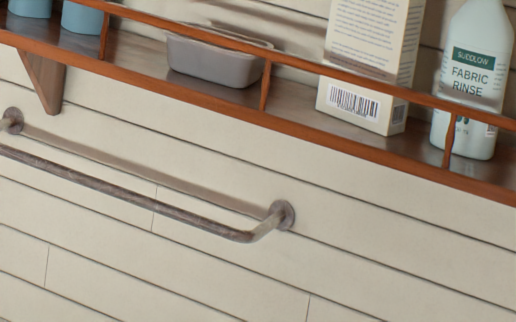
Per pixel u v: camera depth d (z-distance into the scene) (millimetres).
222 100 1756
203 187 2001
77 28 1973
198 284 2022
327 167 1896
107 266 2106
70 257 2136
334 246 1910
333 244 1903
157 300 2062
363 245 1880
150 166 2044
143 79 1813
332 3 1750
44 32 1949
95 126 2087
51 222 2148
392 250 1859
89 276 2121
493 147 1676
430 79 1807
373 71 1712
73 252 2138
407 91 1629
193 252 2021
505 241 1777
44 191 2151
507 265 1779
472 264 1803
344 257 1897
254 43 1737
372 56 1711
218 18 1960
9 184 2183
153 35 2018
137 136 2050
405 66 1703
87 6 1852
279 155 1932
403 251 1851
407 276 1852
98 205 2099
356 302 1894
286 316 1952
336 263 1904
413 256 1844
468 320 1814
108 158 2081
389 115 1700
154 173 2041
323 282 1917
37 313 2180
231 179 1975
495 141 1680
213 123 1981
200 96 1771
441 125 1687
